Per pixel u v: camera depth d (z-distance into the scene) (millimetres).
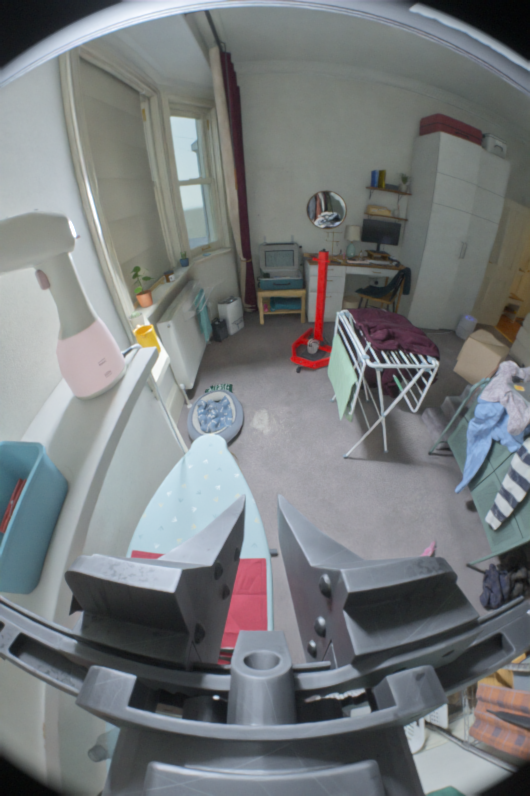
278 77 1136
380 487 1453
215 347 2622
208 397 1921
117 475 544
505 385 891
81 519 204
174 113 1139
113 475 527
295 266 2740
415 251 2265
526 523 729
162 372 854
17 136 120
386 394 1817
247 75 1109
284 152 1824
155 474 751
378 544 1212
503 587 809
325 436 1753
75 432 280
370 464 1573
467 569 1015
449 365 2288
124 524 542
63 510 204
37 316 299
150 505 567
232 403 1883
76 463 246
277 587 1101
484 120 1035
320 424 1830
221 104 960
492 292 2635
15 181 167
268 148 1790
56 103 140
